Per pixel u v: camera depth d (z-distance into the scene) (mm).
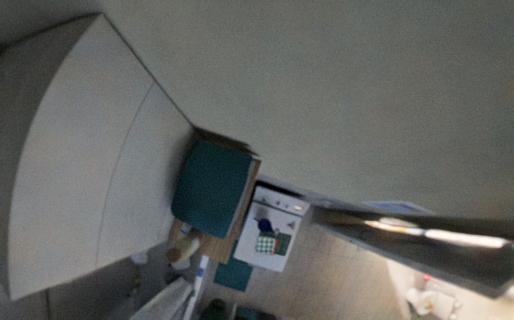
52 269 111
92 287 781
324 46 118
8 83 98
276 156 517
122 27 134
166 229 498
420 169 233
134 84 217
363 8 71
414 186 315
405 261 568
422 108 122
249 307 1930
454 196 252
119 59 167
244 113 305
